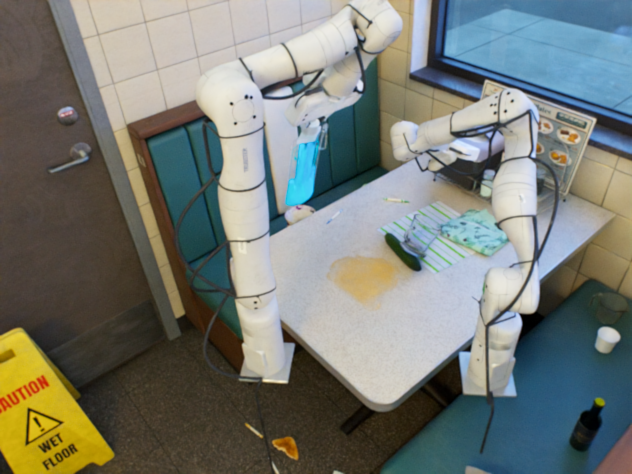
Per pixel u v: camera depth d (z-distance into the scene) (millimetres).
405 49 2187
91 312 2050
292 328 1425
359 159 2473
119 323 2164
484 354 1173
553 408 1521
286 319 1450
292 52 897
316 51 896
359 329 1410
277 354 1270
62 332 2006
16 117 1551
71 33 1526
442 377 2165
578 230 1684
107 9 1565
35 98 1561
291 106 1080
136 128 1727
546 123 1743
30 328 1908
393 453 1923
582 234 1668
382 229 1734
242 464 1916
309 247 1682
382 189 1915
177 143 1824
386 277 1559
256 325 1179
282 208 2281
